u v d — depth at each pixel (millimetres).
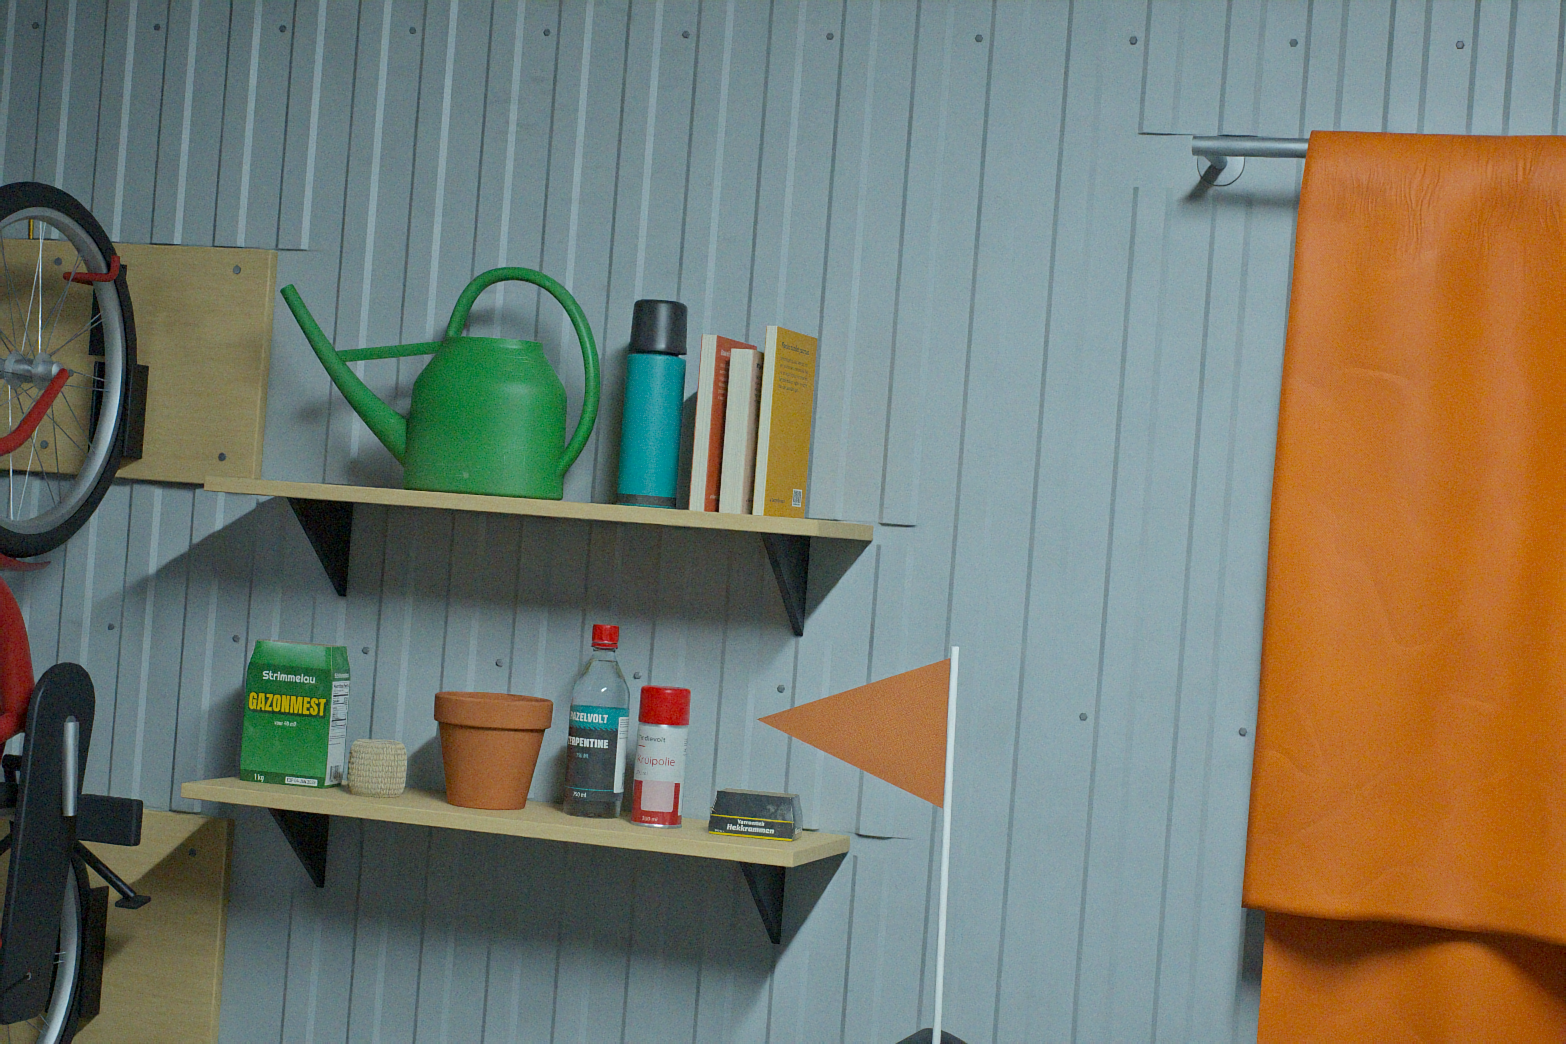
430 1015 3724
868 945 3534
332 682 3645
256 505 3835
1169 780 3425
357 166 3797
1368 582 3191
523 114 3728
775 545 3446
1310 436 3220
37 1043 3794
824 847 3445
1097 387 3469
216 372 3839
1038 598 3478
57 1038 3803
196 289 3853
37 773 3606
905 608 3535
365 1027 3754
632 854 3646
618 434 3664
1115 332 3464
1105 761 3445
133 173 3915
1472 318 3180
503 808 3542
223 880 3814
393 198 3785
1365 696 3189
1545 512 3142
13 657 3633
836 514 3567
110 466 3816
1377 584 3187
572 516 3429
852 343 3570
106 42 3928
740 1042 3591
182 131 3885
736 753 3598
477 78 3751
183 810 3852
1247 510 3405
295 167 3827
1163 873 3423
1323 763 3198
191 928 3825
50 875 3652
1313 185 3227
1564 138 3164
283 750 3654
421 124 3768
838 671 3564
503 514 3720
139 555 3886
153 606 3883
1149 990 3425
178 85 3889
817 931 3564
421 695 3749
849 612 3563
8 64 3982
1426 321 3172
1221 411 3413
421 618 3752
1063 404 3476
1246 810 3394
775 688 3590
